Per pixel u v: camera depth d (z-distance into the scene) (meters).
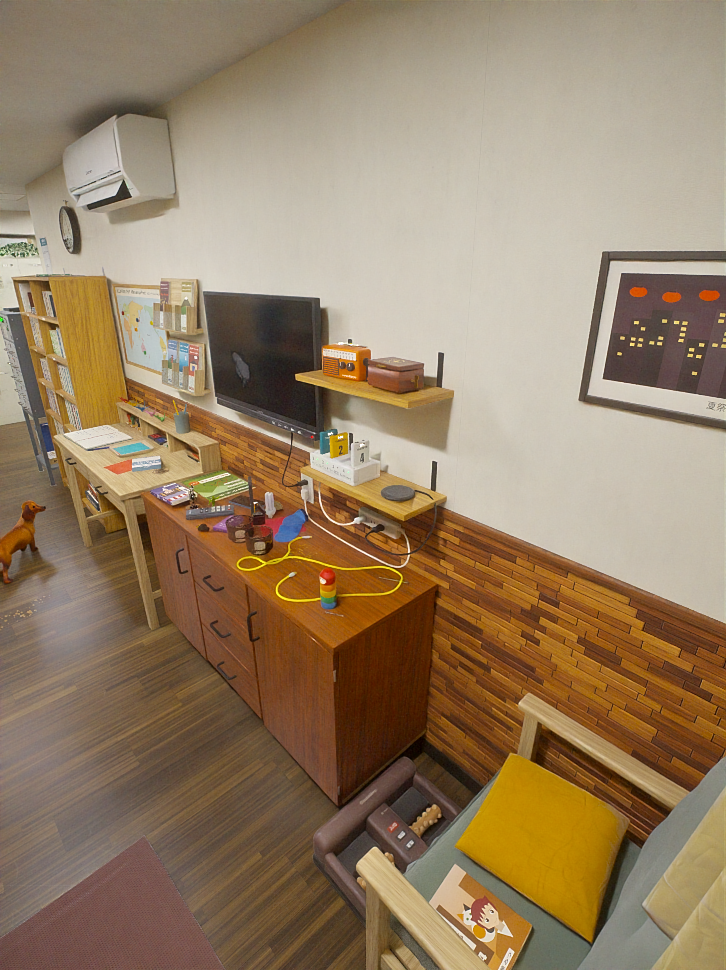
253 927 1.315
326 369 1.439
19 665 2.201
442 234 1.184
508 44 0.952
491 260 1.111
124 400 3.020
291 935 1.299
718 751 1.024
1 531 3.338
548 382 1.092
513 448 1.205
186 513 1.893
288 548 1.691
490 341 1.170
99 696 2.048
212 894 1.387
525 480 1.204
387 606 1.411
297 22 1.297
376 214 1.313
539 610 1.269
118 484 2.226
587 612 1.169
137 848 1.494
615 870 1.070
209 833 1.545
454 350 1.252
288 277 1.659
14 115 2.029
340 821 1.439
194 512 1.899
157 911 1.342
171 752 1.811
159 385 2.761
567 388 1.064
